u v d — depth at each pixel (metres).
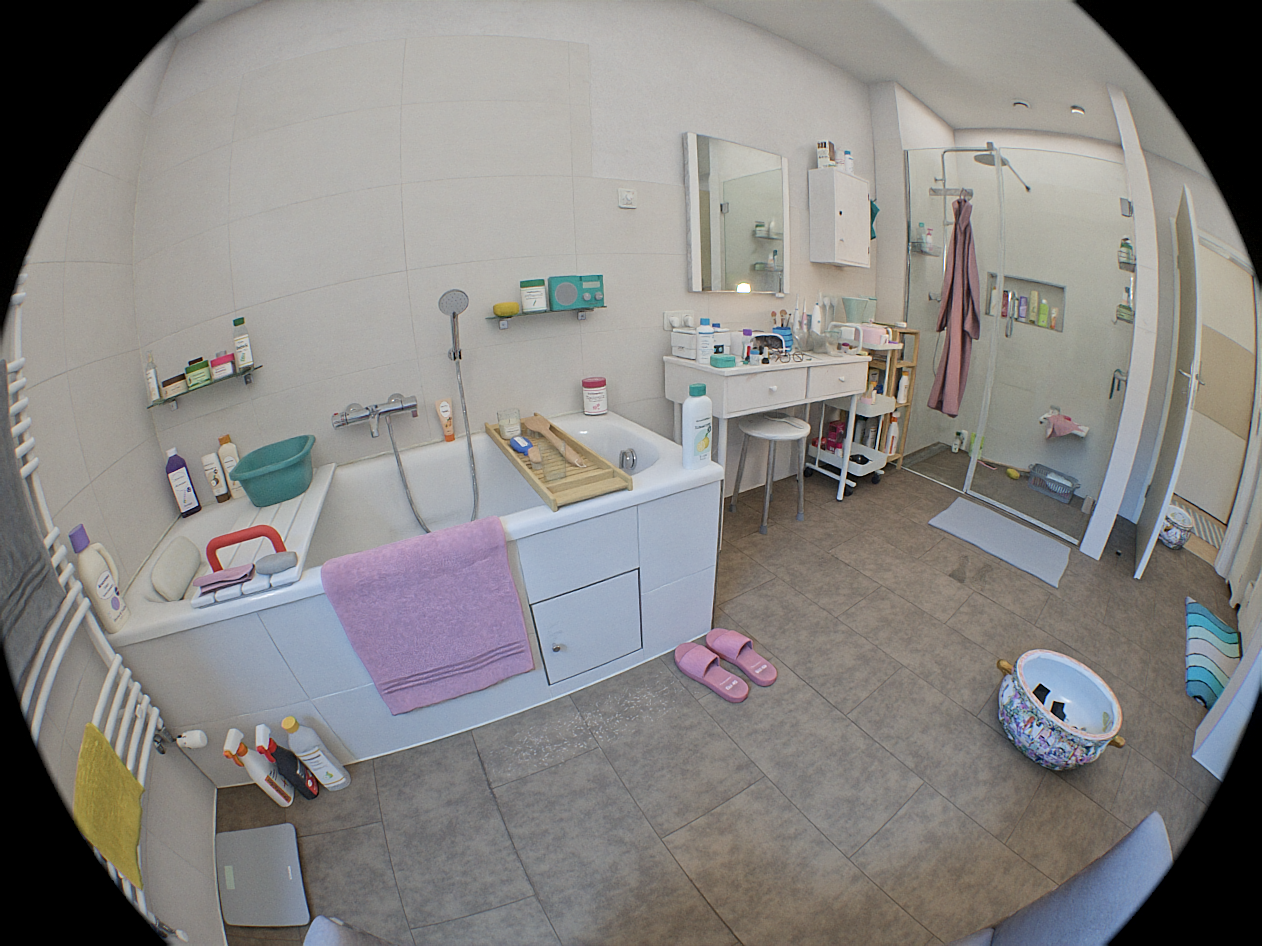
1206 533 1.300
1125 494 1.705
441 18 0.834
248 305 0.963
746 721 1.067
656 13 1.139
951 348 1.895
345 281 1.112
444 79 0.966
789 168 1.742
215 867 0.447
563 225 1.393
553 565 1.003
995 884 0.478
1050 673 0.879
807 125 1.687
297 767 0.742
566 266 1.461
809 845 0.722
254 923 0.357
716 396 1.526
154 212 0.610
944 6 0.707
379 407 1.240
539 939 0.555
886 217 2.078
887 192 2.000
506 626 0.971
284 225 0.930
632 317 1.664
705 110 1.441
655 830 0.801
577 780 0.926
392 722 0.925
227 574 0.644
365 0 0.644
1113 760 0.587
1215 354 1.158
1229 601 0.722
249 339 0.964
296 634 0.734
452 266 1.271
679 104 1.383
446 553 0.838
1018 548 1.625
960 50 1.003
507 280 1.380
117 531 0.613
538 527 0.941
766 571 1.680
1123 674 0.832
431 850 0.716
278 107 0.721
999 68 0.985
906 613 1.376
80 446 0.463
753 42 1.366
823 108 1.685
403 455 1.361
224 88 0.543
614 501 1.017
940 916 0.469
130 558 0.656
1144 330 0.981
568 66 1.126
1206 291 1.042
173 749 0.569
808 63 1.530
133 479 0.728
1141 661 0.833
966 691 1.020
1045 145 1.433
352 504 1.298
